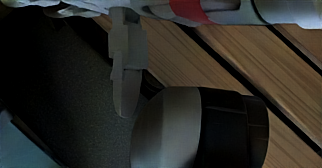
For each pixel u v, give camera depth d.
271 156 0.829
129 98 0.535
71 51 1.331
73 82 1.312
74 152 1.273
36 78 1.313
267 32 0.877
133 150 0.678
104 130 1.286
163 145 0.576
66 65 1.322
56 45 1.334
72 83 1.312
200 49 0.868
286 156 0.830
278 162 0.827
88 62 1.325
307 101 0.851
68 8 0.633
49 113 1.294
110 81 1.314
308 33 0.877
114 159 1.270
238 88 0.854
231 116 0.572
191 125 0.570
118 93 0.530
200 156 0.564
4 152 0.485
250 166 0.586
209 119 0.565
